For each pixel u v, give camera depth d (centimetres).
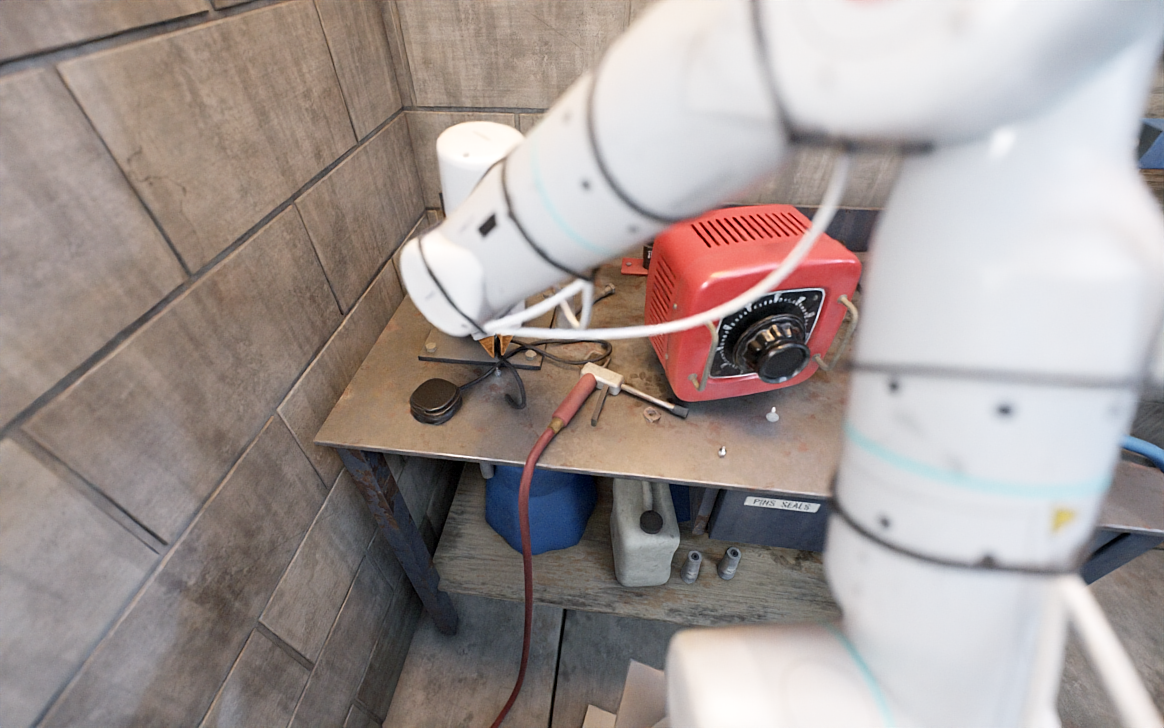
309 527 85.8
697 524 79.2
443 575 120.6
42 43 42.0
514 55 96.8
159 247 53.9
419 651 133.7
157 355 54.8
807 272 59.8
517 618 139.3
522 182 31.5
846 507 26.7
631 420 75.2
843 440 27.3
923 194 21.7
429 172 116.1
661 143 23.2
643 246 102.4
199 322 59.8
